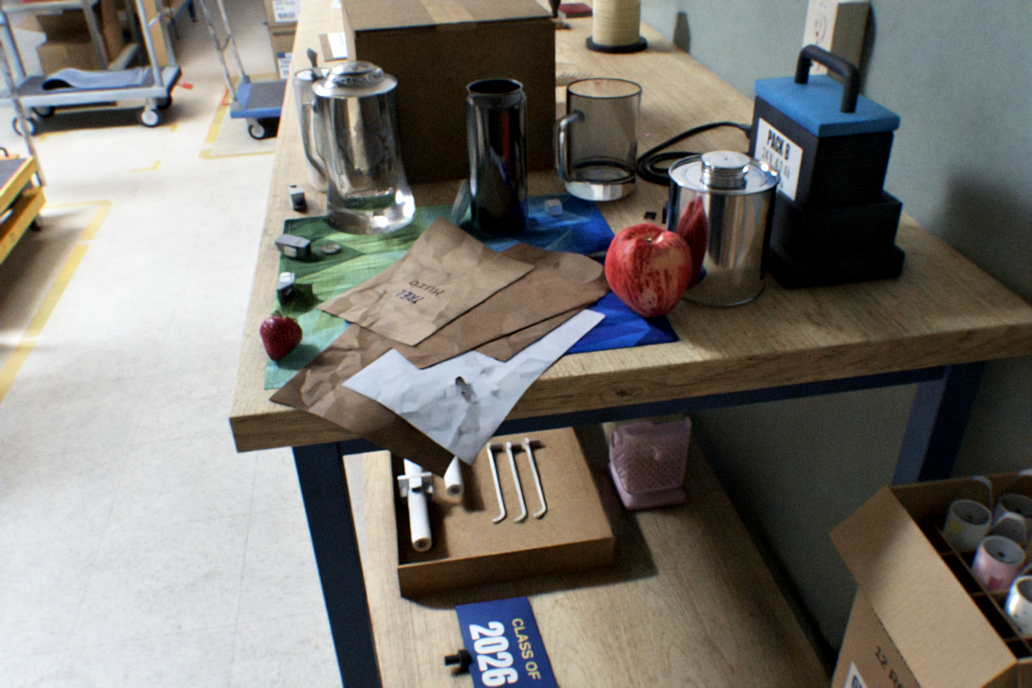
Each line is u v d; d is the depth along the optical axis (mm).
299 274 923
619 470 1606
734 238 804
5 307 2719
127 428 2176
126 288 2805
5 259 3009
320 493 811
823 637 1373
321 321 839
